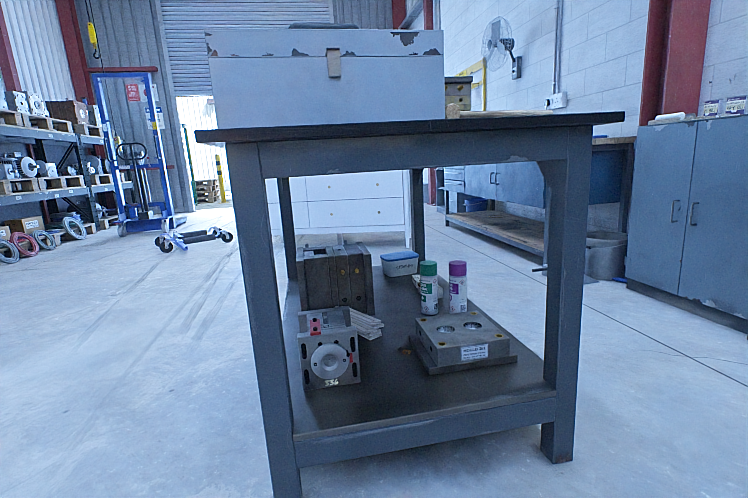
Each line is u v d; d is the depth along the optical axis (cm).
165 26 697.9
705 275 175.7
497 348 108.9
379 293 174.4
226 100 69.4
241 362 164.8
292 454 87.1
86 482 105.1
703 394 126.1
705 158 170.8
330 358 103.0
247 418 127.8
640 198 206.0
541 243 282.4
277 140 73.1
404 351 120.7
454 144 79.2
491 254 314.5
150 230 536.5
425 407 93.3
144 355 176.4
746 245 158.1
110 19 687.0
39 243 437.0
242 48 68.3
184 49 710.9
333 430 87.9
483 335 111.4
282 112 71.8
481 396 96.2
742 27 192.6
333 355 102.4
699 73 213.1
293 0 726.3
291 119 72.4
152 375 158.6
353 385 104.2
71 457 114.9
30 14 587.0
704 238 174.6
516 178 289.0
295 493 89.3
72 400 144.2
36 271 350.5
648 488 93.0
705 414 116.8
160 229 538.6
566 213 87.0
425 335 115.8
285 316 154.5
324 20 742.4
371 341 128.8
